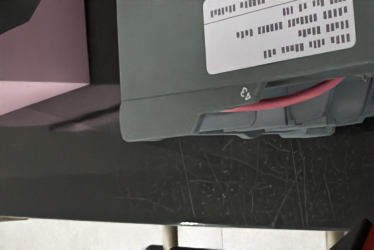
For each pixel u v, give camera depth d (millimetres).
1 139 499
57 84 405
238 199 329
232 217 332
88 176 418
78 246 2106
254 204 322
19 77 387
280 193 310
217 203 339
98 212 411
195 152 350
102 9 406
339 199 287
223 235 1656
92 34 414
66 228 2153
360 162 279
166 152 366
